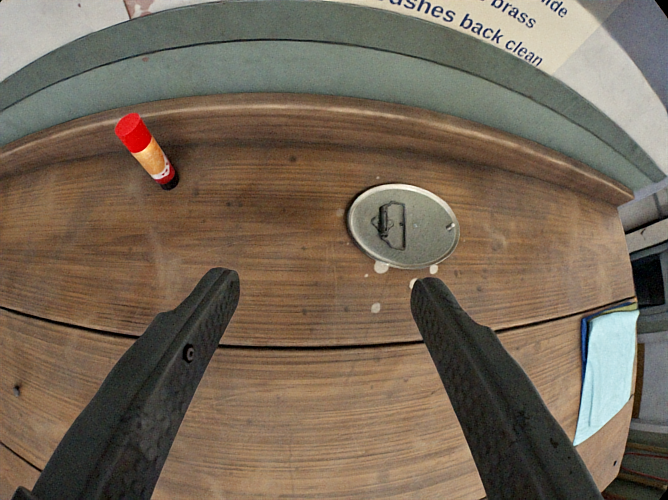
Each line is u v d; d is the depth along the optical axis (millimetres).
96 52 109
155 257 196
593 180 252
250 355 189
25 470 95
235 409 176
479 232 242
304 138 232
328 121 210
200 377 65
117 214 199
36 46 74
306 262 212
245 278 202
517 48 126
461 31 126
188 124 197
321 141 238
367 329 205
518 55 132
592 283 255
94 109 167
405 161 250
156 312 185
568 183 273
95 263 185
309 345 197
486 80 167
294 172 231
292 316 200
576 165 238
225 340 188
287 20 126
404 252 222
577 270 255
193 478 152
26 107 122
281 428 176
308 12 121
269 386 184
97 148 199
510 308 226
